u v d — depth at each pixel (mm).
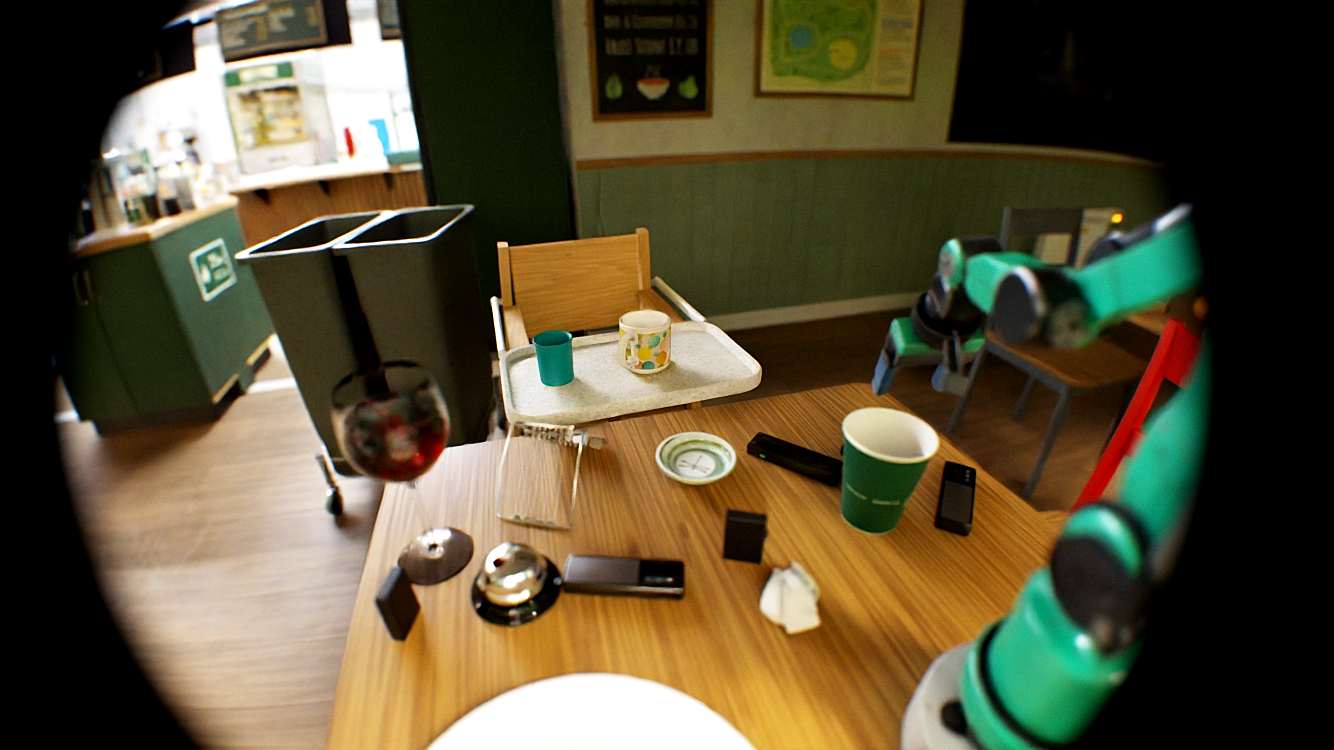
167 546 1452
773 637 413
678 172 2380
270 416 2168
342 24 3725
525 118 2254
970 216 2877
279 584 1346
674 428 693
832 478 571
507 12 2038
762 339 2715
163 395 2002
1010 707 244
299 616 1254
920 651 390
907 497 482
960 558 472
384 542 521
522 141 2296
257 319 2559
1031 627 236
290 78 3399
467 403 1559
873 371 2357
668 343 825
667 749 329
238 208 3673
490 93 2172
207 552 1441
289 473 1803
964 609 421
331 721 351
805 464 589
